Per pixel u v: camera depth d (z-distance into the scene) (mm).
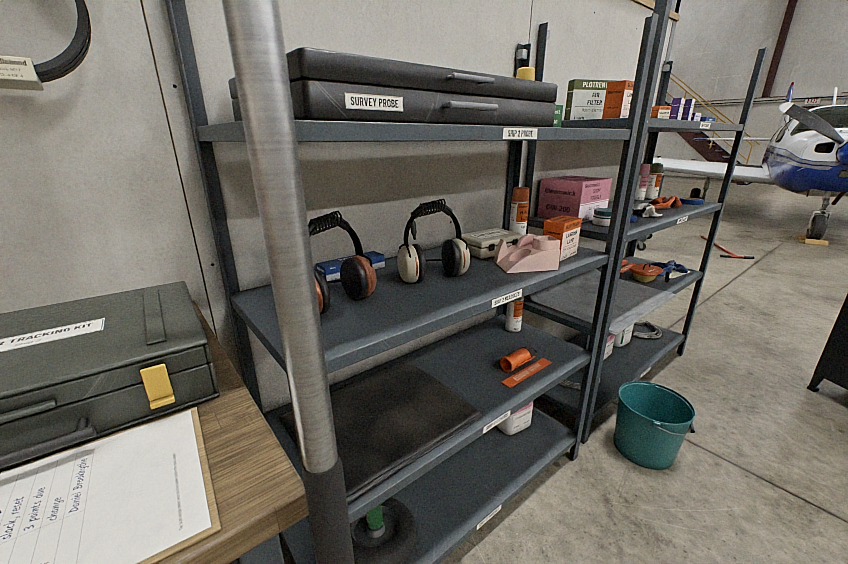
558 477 1541
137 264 850
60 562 352
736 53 11945
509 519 1371
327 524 356
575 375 1966
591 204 1606
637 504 1427
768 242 5011
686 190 10036
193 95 821
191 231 898
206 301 962
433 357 1429
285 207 250
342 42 998
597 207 1645
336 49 993
